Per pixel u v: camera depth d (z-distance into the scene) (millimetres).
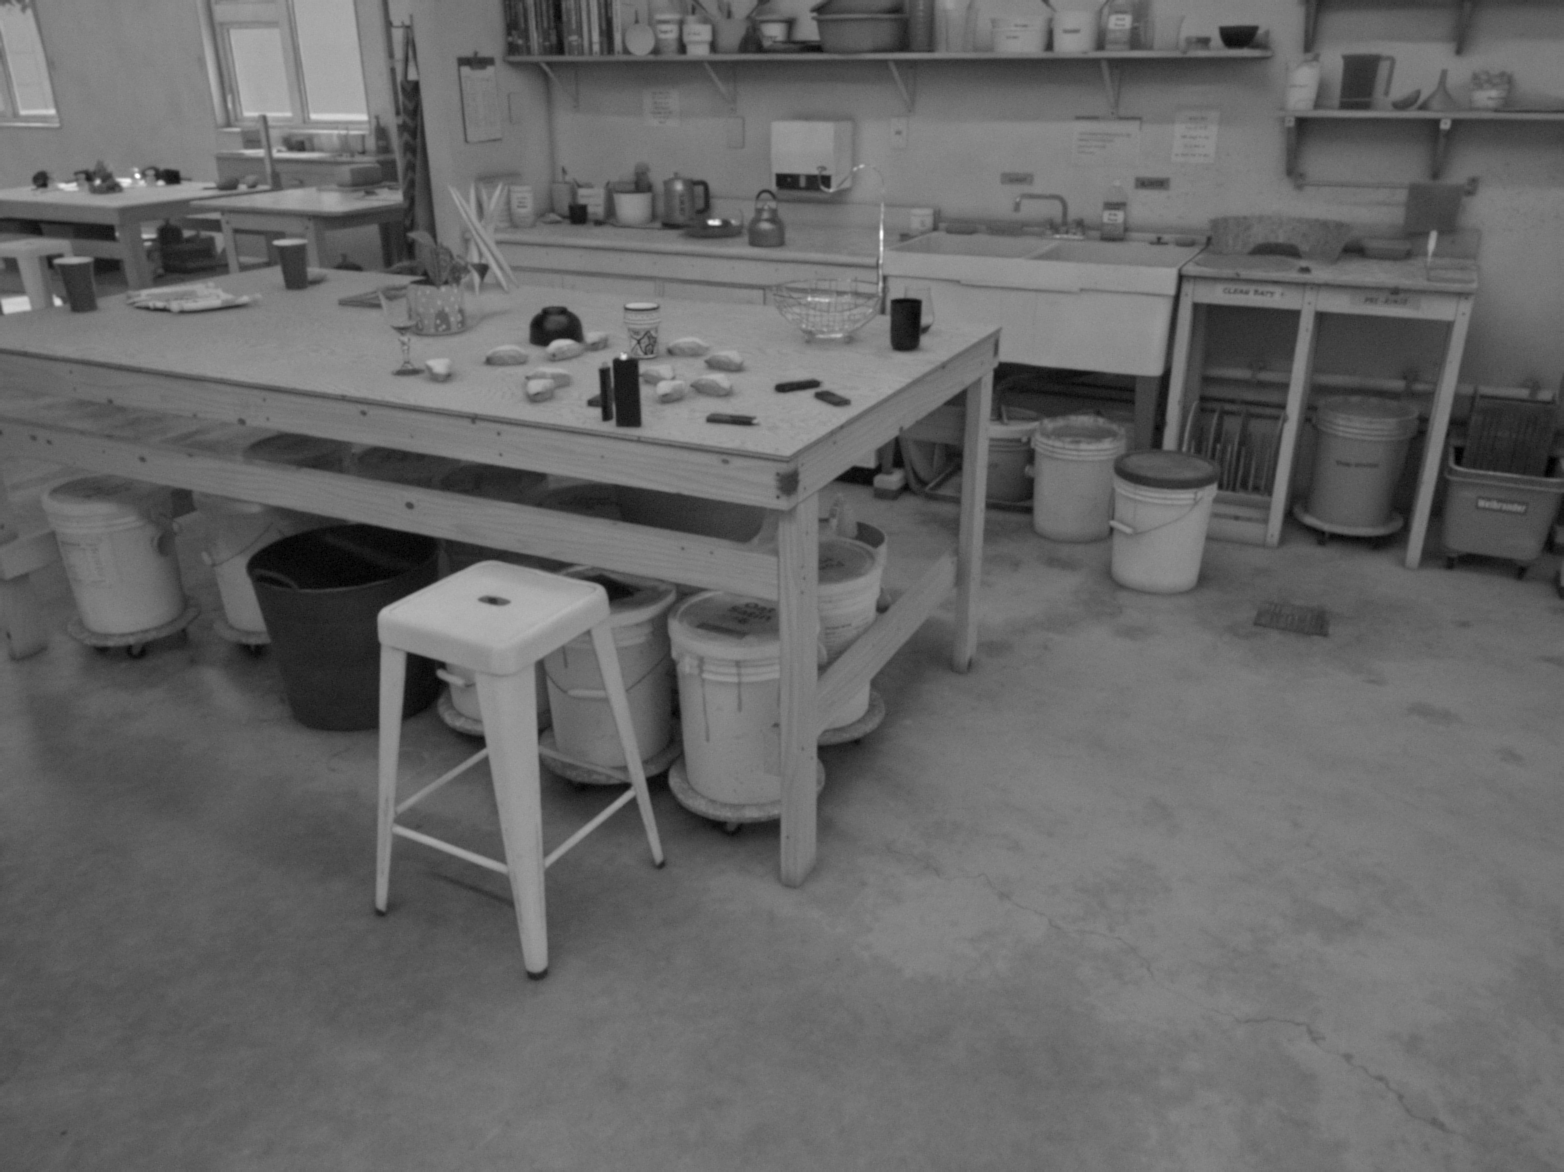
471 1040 2110
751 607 2630
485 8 5031
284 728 3102
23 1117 1961
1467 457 4034
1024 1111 1961
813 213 5105
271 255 7952
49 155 10819
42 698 3256
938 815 2728
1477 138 4035
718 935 2359
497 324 3154
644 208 5279
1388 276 3817
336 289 3654
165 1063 2066
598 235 4976
